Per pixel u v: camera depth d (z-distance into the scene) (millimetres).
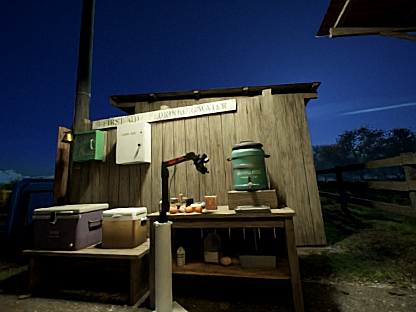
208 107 2192
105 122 2507
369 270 1919
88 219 1937
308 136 2900
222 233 1951
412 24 1797
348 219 4091
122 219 1829
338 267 2006
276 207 1549
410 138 9876
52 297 1771
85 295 1773
